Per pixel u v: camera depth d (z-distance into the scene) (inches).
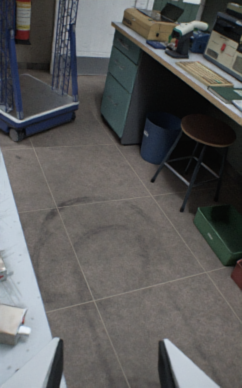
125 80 89.21
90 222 70.63
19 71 127.41
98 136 99.56
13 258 23.16
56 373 4.86
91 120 106.71
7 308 18.96
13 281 21.74
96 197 77.40
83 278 59.26
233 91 60.42
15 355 18.12
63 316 52.85
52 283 57.22
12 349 18.34
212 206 75.87
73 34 88.72
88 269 61.01
